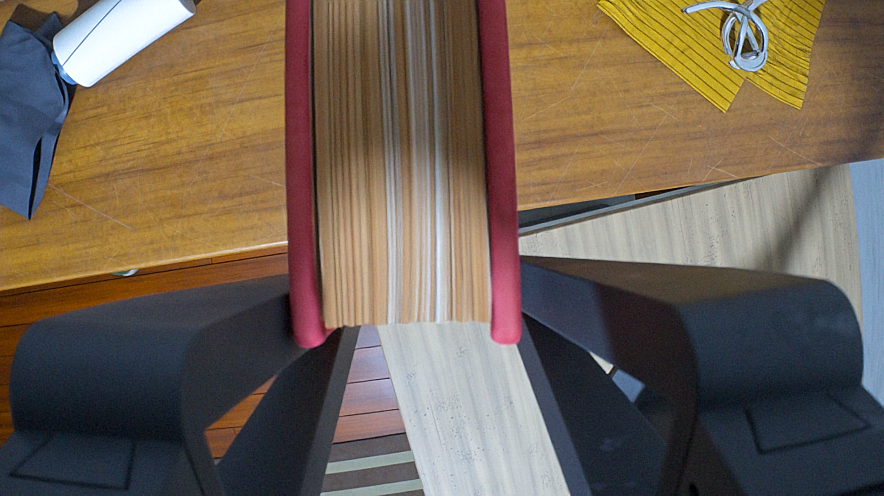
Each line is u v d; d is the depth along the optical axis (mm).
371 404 1360
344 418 1363
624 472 77
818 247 496
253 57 420
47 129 394
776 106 436
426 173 76
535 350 99
